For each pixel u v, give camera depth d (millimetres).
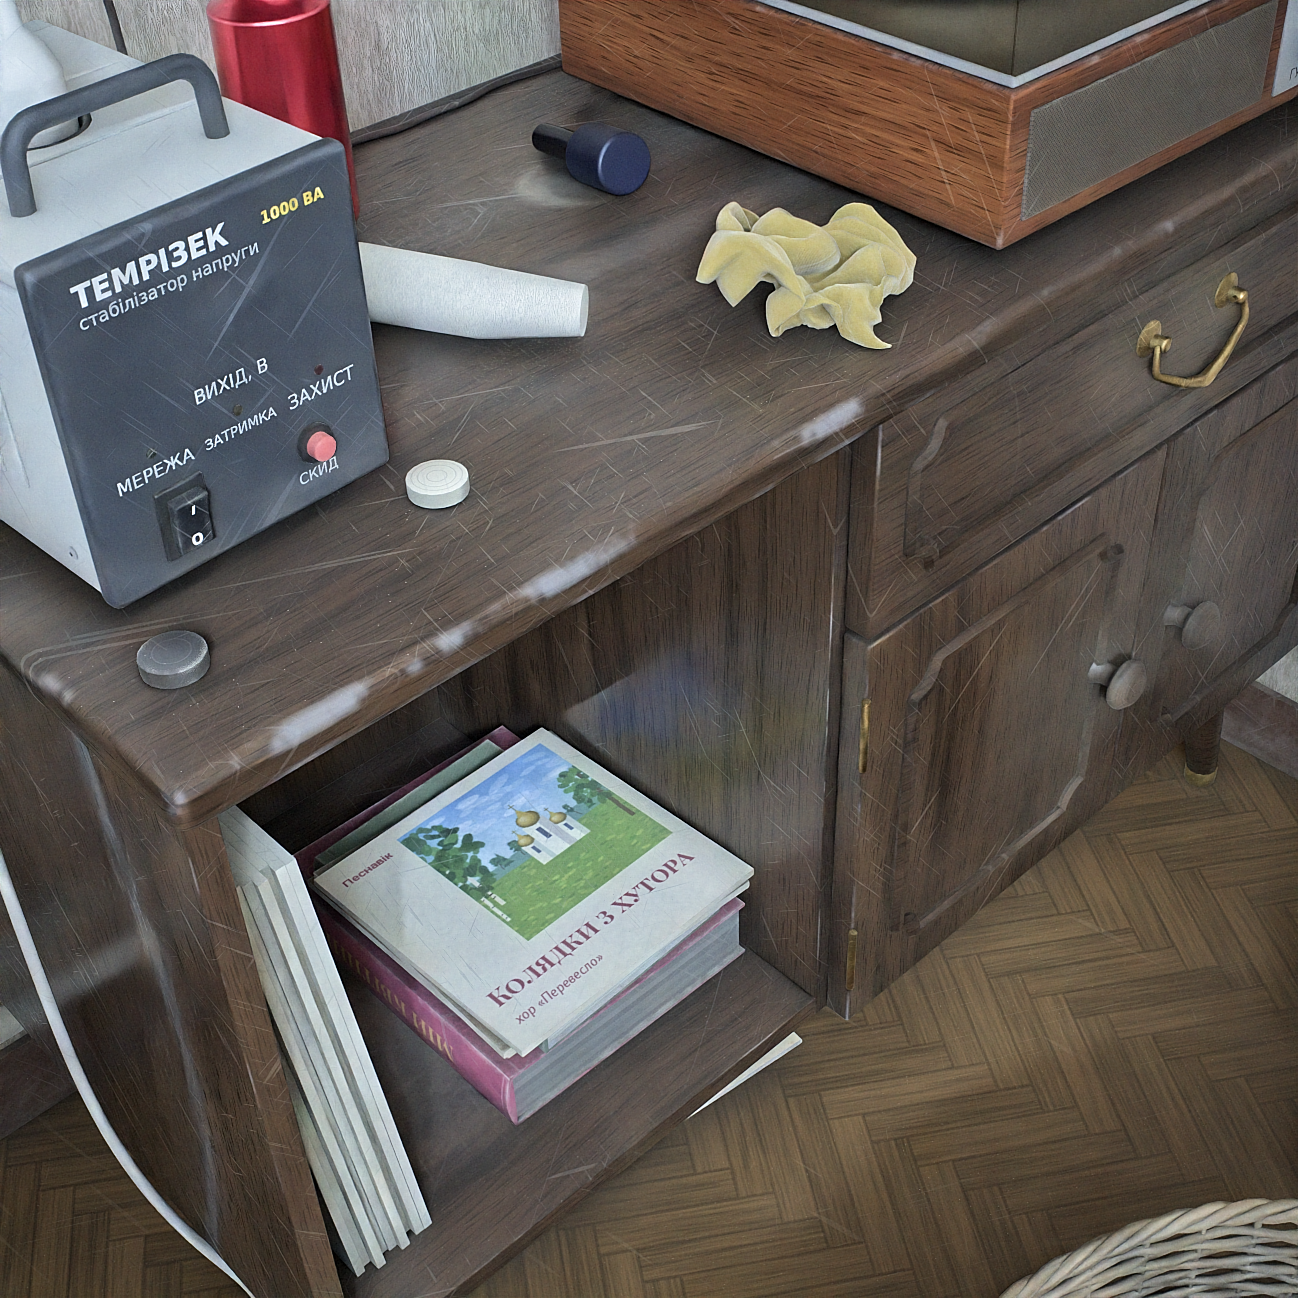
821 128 929
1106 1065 1276
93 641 688
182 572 701
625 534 731
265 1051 771
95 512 658
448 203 967
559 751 1190
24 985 1070
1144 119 907
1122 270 905
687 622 1032
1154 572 1137
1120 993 1325
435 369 834
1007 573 1000
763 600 967
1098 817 1465
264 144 671
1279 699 1485
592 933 1067
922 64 859
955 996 1329
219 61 869
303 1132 888
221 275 654
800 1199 1201
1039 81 837
